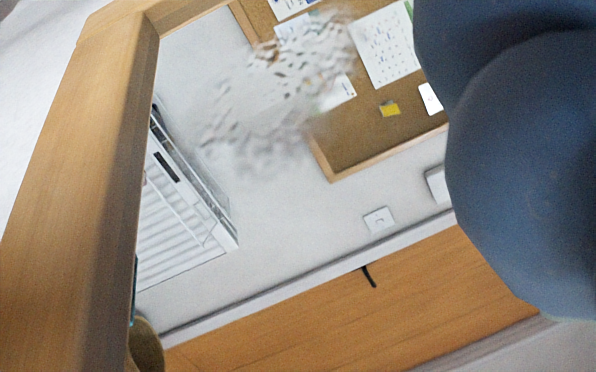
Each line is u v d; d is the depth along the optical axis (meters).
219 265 0.176
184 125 0.250
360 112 0.201
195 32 0.324
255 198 0.192
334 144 0.194
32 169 0.256
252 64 0.260
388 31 0.232
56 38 0.514
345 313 0.143
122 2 0.391
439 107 0.184
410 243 0.150
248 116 0.229
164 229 0.202
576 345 0.111
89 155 0.239
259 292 0.161
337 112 0.207
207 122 0.240
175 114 0.261
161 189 0.221
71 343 0.160
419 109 0.188
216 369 0.148
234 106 0.240
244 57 0.272
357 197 0.171
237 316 0.158
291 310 0.151
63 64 0.442
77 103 0.289
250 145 0.216
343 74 0.223
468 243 0.142
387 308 0.139
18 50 0.556
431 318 0.132
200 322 0.162
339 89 0.217
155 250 0.195
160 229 0.203
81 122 0.268
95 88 0.292
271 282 0.162
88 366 0.158
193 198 0.207
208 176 0.213
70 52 0.457
